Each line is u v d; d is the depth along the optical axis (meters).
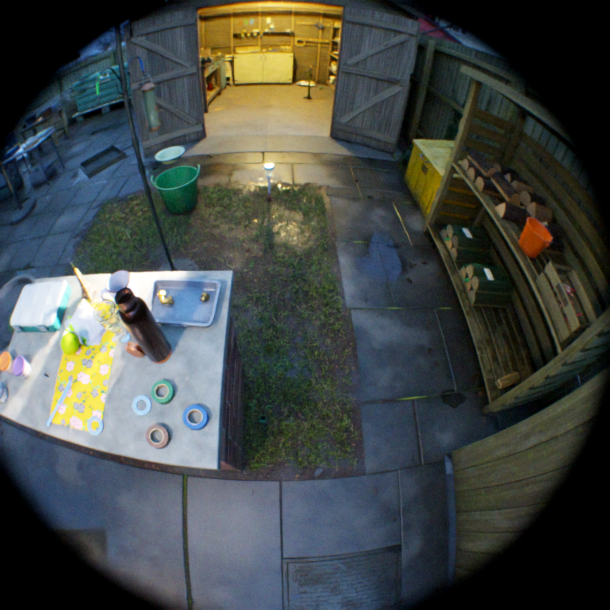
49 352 0.741
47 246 2.168
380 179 2.801
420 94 2.884
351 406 1.506
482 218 2.124
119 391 0.700
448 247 2.067
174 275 0.935
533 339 1.555
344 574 0.961
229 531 1.098
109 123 4.225
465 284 1.854
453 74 2.169
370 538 1.080
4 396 0.600
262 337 1.728
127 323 0.587
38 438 1.206
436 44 2.214
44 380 0.683
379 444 1.382
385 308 1.878
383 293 1.942
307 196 2.501
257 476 1.280
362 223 2.349
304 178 2.712
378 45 2.098
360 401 1.526
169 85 2.440
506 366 1.511
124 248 2.125
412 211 2.511
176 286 0.901
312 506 1.195
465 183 1.910
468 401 1.502
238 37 4.249
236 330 1.748
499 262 1.968
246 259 2.070
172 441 0.640
